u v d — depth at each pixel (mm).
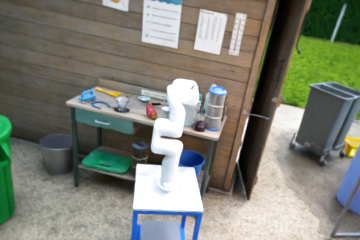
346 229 2932
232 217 2823
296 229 2819
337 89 3845
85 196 2764
